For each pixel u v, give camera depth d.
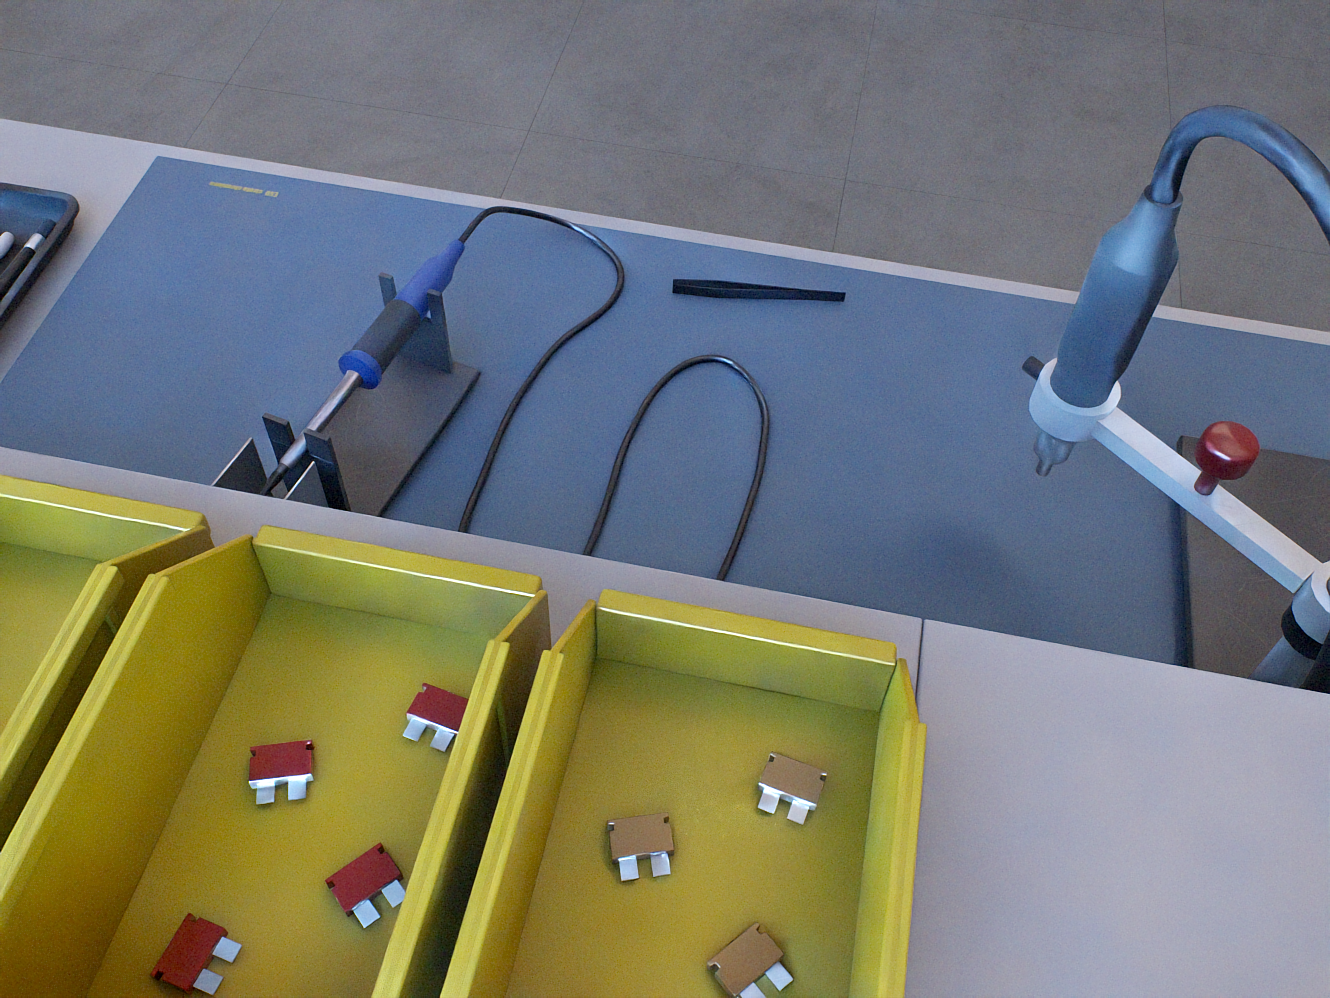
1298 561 0.635
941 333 0.904
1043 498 0.819
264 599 0.436
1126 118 2.528
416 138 2.420
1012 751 0.419
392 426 0.824
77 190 0.967
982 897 0.389
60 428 0.827
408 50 2.585
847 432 0.847
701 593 0.451
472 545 0.461
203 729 0.405
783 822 0.398
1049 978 0.376
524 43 2.612
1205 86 2.600
